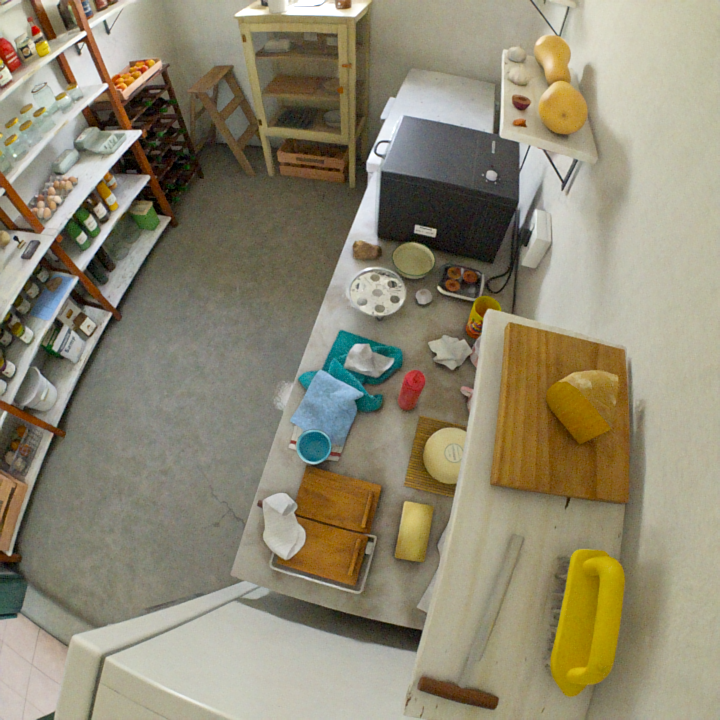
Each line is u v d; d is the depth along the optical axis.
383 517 0.952
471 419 0.452
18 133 1.358
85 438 1.907
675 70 0.393
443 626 0.349
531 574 0.370
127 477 1.827
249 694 0.408
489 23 1.710
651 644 0.268
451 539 0.390
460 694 0.303
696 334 0.349
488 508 0.403
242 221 2.577
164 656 0.429
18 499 1.577
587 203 0.744
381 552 0.914
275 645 0.642
